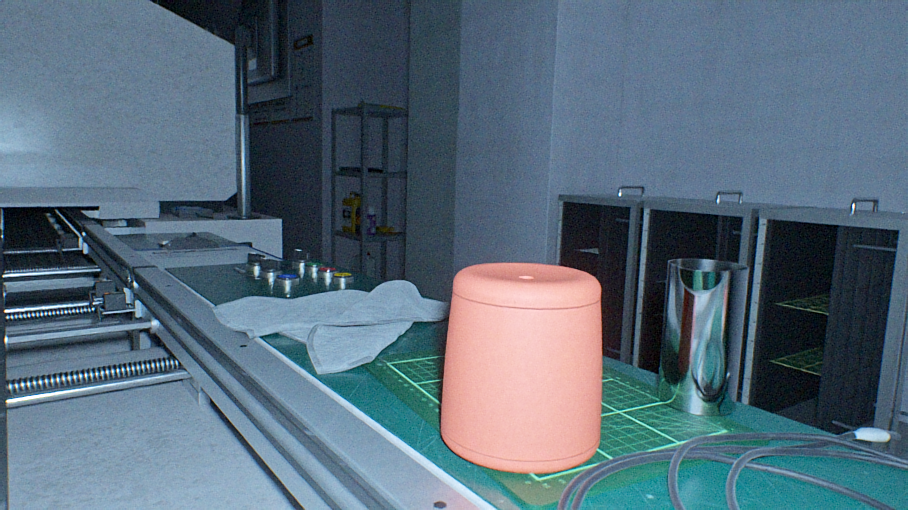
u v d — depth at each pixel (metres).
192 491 0.512
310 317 0.607
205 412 0.672
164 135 1.740
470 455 0.320
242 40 1.622
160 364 0.712
